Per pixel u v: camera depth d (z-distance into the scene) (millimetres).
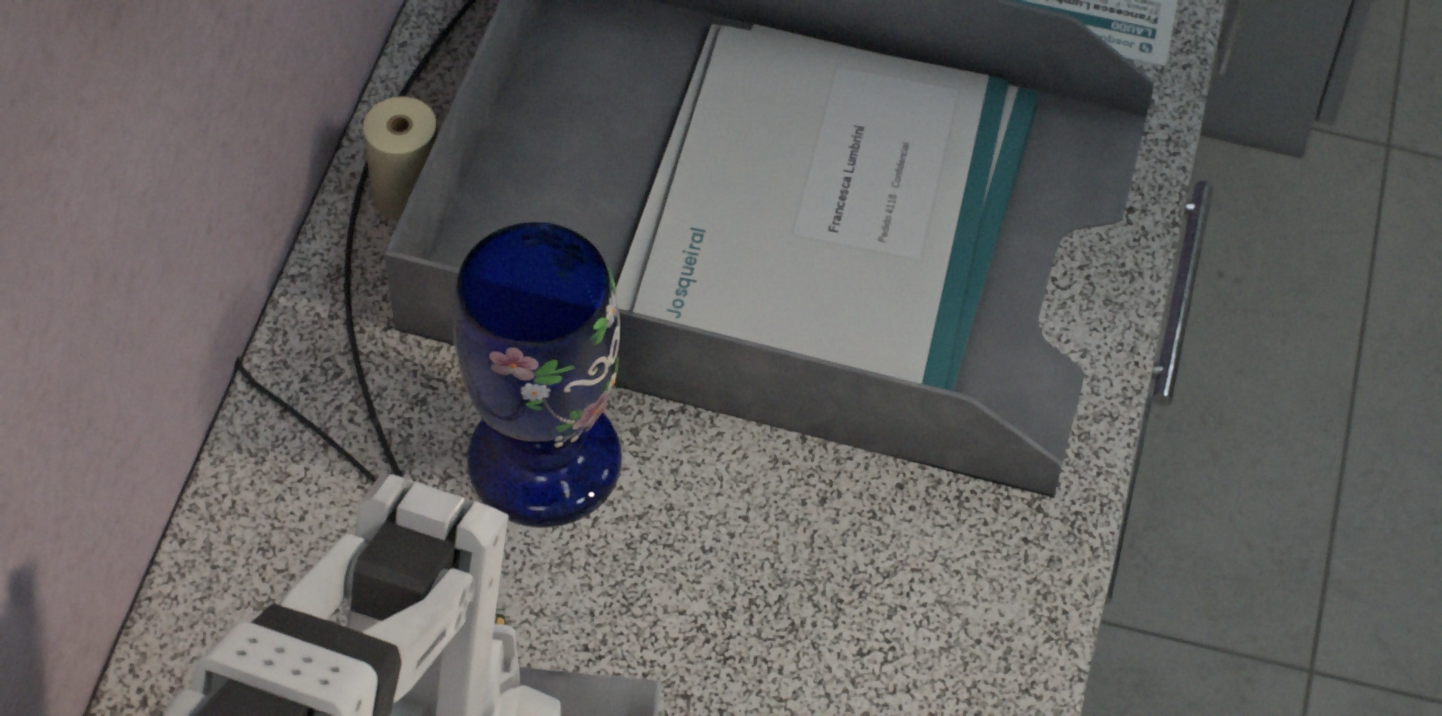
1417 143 2495
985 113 1374
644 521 1239
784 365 1225
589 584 1218
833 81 1384
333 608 920
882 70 1389
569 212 1341
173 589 1210
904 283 1309
